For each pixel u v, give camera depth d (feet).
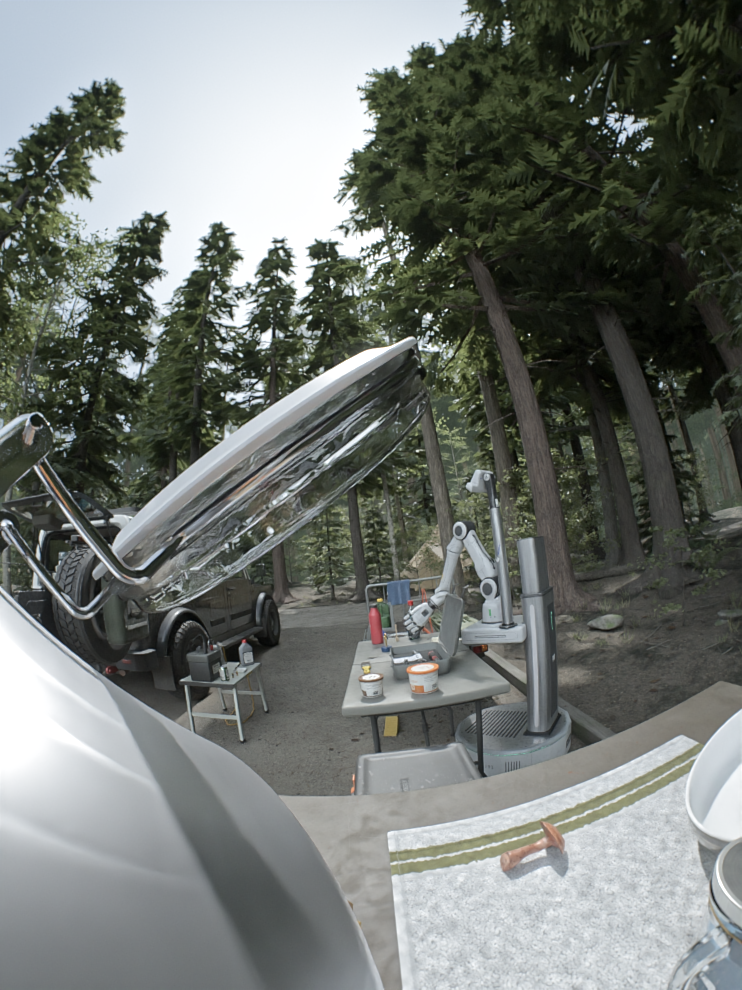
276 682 11.934
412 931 0.410
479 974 0.274
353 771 5.553
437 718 7.759
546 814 0.758
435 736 6.765
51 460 22.205
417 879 0.590
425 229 20.323
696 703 1.051
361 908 0.502
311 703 9.657
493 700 8.233
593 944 0.270
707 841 0.334
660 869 0.379
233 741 6.806
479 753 3.761
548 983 0.220
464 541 6.293
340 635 21.338
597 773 0.897
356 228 41.251
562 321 19.101
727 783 0.510
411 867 0.643
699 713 0.967
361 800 1.049
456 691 3.735
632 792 0.704
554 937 0.317
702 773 0.557
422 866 0.642
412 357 0.335
